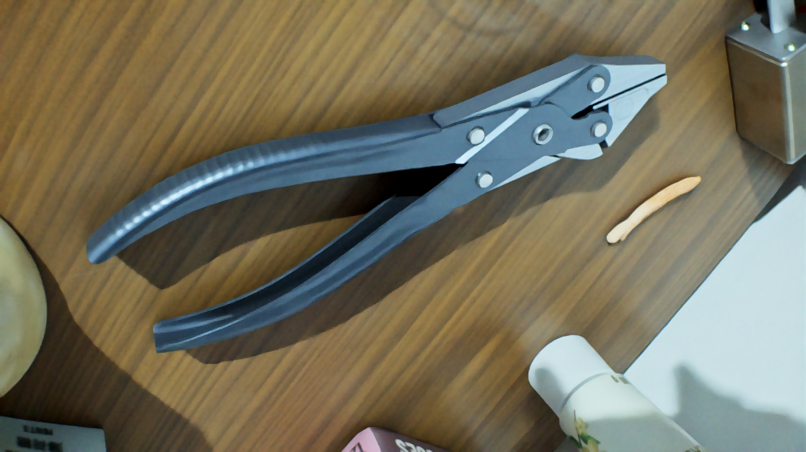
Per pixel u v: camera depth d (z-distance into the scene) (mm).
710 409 307
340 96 187
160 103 168
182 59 164
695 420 311
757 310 307
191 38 162
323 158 178
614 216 263
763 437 284
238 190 174
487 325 267
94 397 206
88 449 202
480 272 249
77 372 199
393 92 193
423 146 189
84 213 174
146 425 221
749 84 240
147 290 194
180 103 170
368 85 189
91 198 173
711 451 300
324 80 183
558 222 252
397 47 186
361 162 184
